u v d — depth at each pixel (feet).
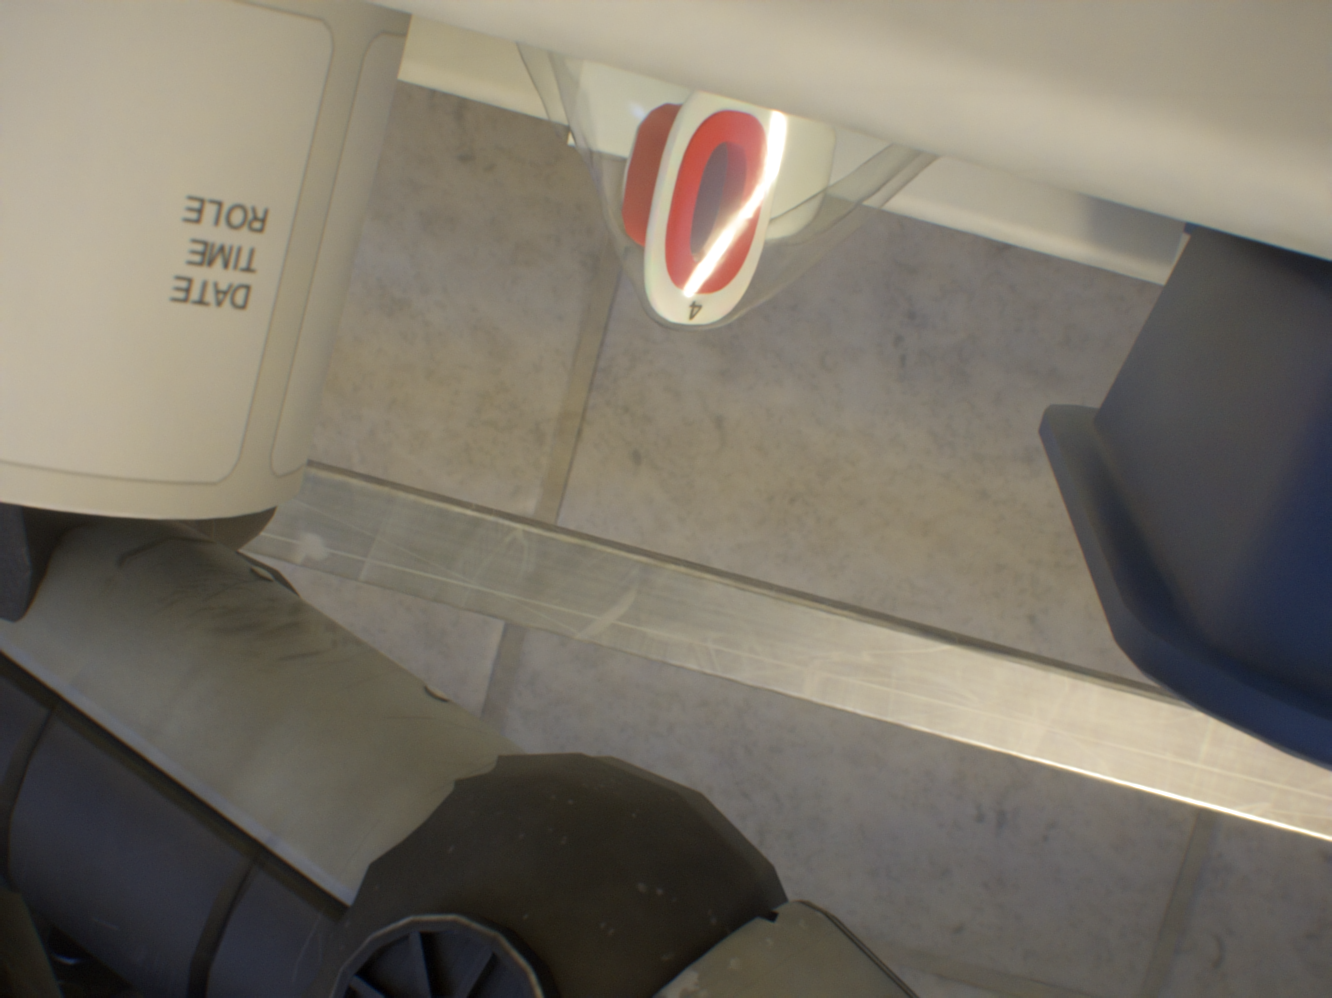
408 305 2.161
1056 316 2.141
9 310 0.532
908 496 2.178
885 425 2.166
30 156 0.525
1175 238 1.934
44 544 0.598
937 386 2.157
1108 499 0.901
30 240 0.530
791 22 0.398
